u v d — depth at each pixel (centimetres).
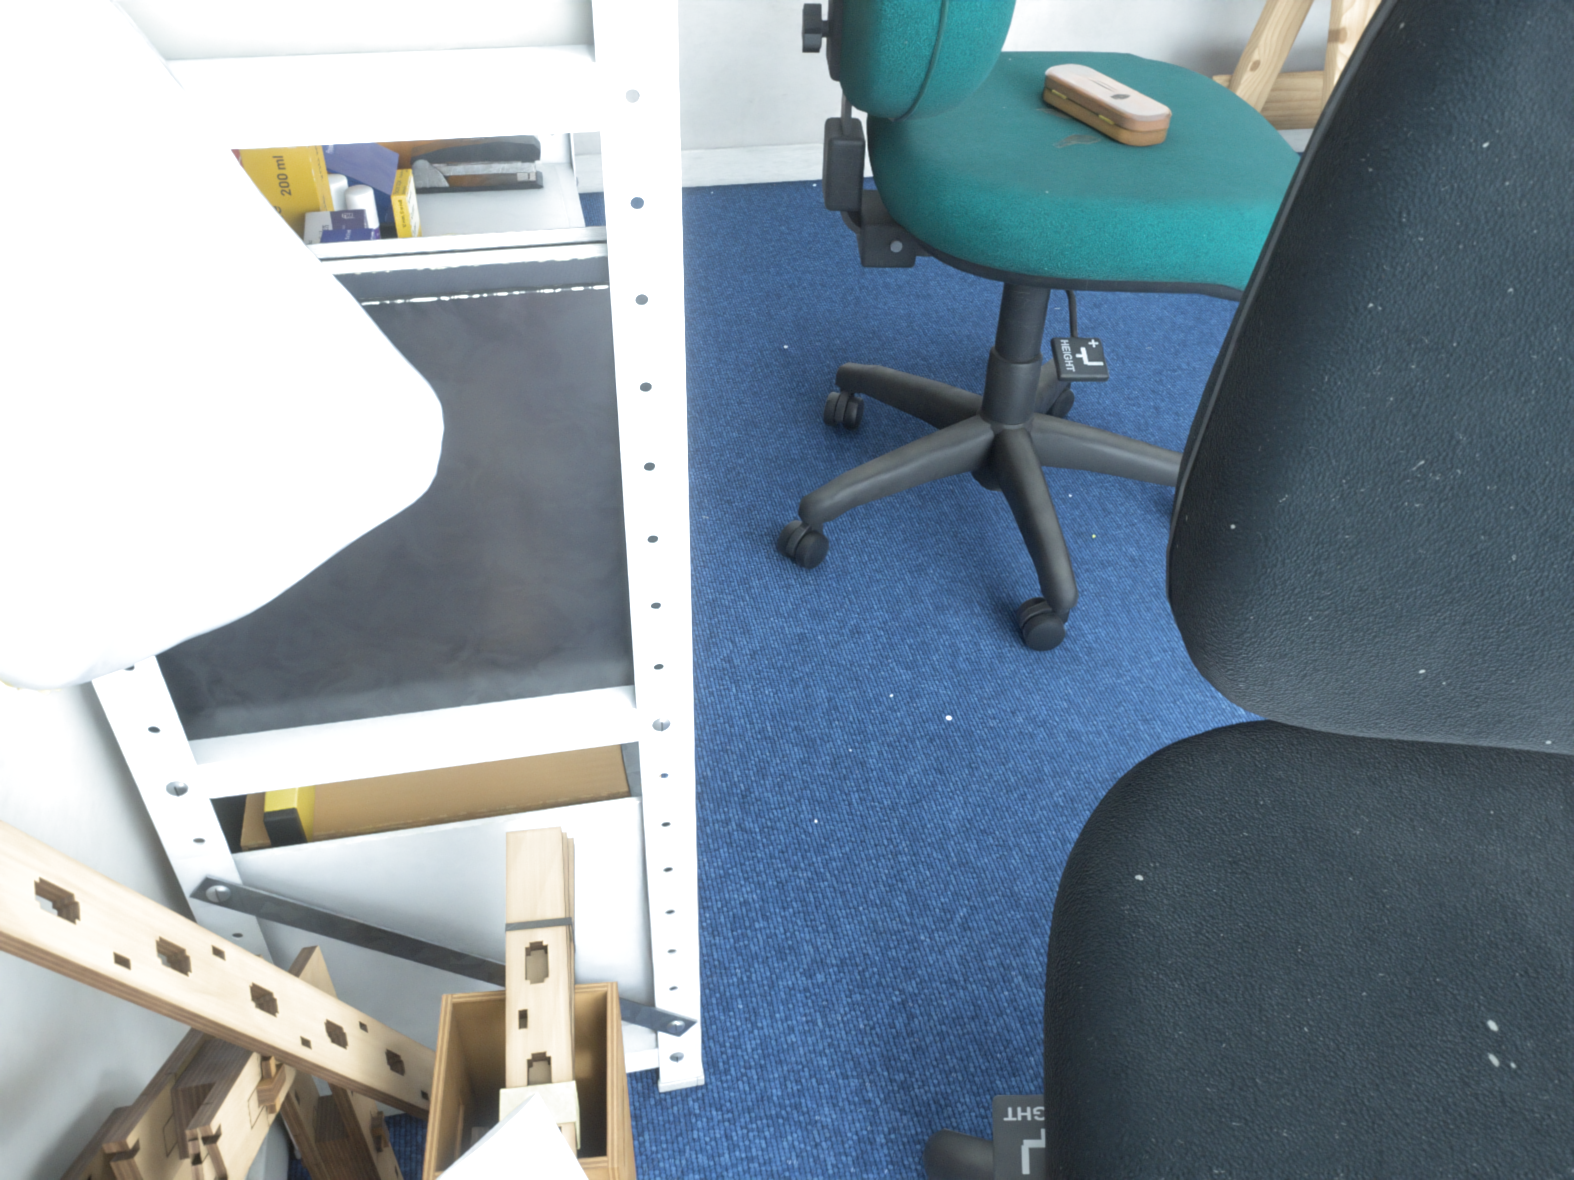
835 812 138.9
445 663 80.5
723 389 203.7
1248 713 152.3
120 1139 53.5
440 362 65.7
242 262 48.5
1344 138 57.0
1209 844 72.1
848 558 172.2
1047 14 256.7
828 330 219.1
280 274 50.0
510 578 76.8
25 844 48.1
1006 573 170.8
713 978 122.9
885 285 232.3
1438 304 57.4
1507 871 71.8
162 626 50.1
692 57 247.4
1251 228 131.0
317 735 81.3
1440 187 54.8
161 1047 83.8
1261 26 223.8
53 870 49.3
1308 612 65.2
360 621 76.7
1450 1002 66.0
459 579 76.0
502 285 64.0
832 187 148.7
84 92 44.0
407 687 81.3
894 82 124.2
